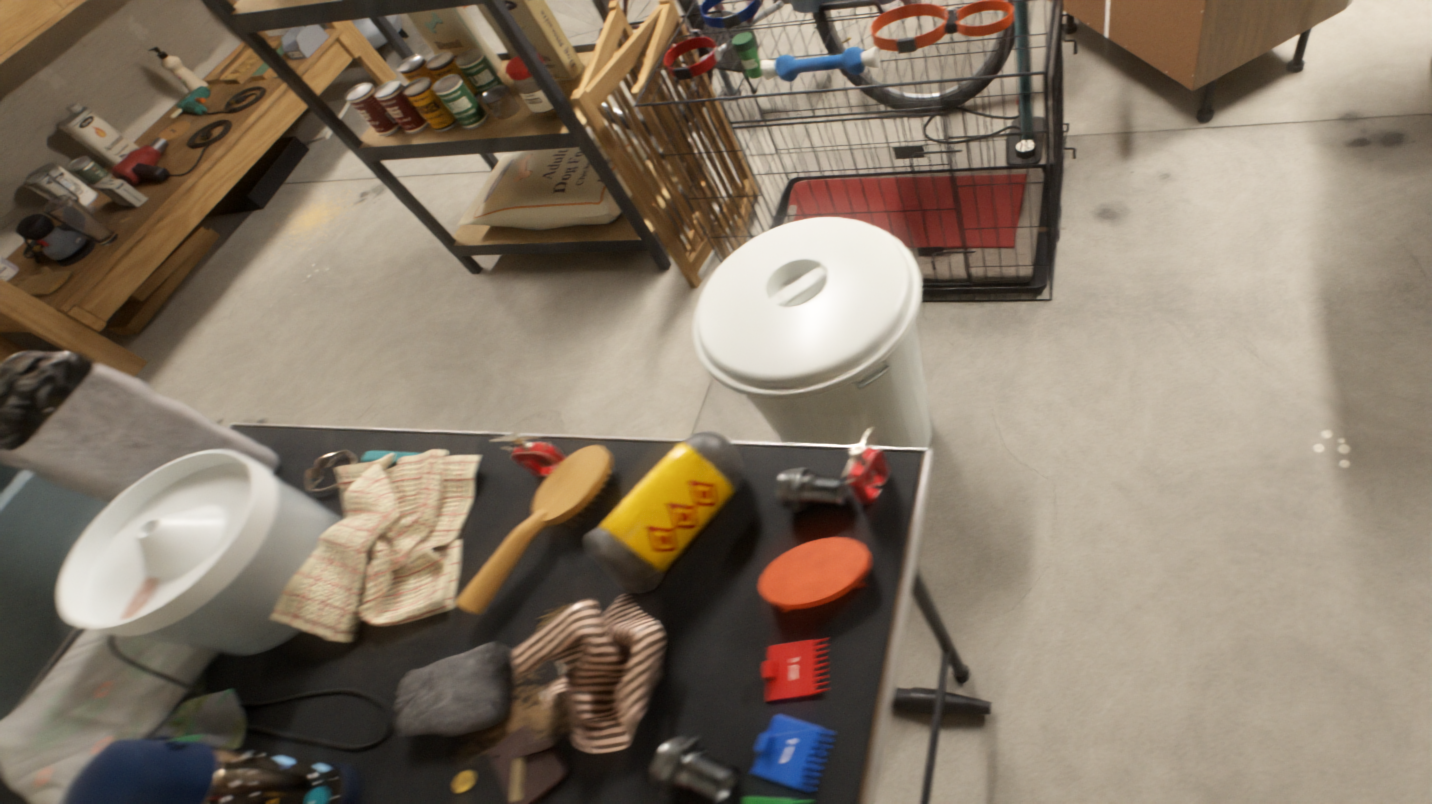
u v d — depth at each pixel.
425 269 2.423
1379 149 1.943
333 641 0.757
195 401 2.271
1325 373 1.616
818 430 1.351
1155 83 2.257
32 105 2.504
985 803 1.284
